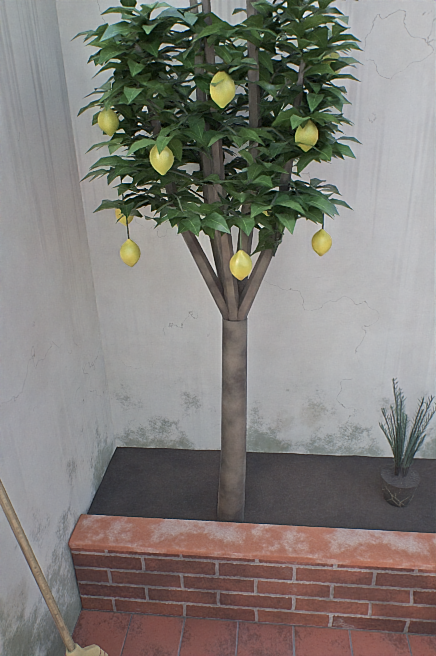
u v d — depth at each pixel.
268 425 2.278
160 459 2.313
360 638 1.858
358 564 1.739
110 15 1.682
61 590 1.806
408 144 1.751
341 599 1.830
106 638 1.887
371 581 1.779
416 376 2.106
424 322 2.007
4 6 1.369
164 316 2.110
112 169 1.435
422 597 1.786
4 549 1.413
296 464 2.255
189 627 1.916
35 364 1.582
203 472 2.225
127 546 1.817
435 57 1.638
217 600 1.897
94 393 2.111
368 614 1.847
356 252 1.921
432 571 1.732
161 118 1.197
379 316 2.016
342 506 2.021
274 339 2.102
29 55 1.512
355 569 1.763
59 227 1.743
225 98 1.090
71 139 1.833
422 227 1.859
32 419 1.568
